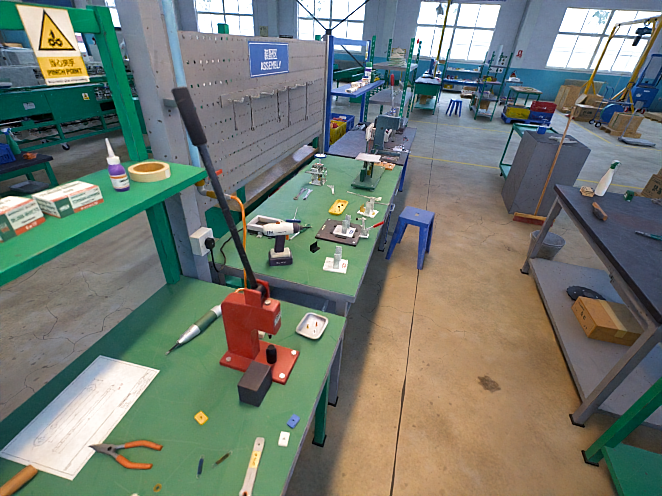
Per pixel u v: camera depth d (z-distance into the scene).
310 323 1.155
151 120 1.024
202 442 0.800
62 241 0.620
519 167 4.048
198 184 1.130
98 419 0.831
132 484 0.718
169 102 0.989
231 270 1.423
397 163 2.804
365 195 2.167
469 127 8.584
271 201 1.998
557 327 2.180
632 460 1.479
